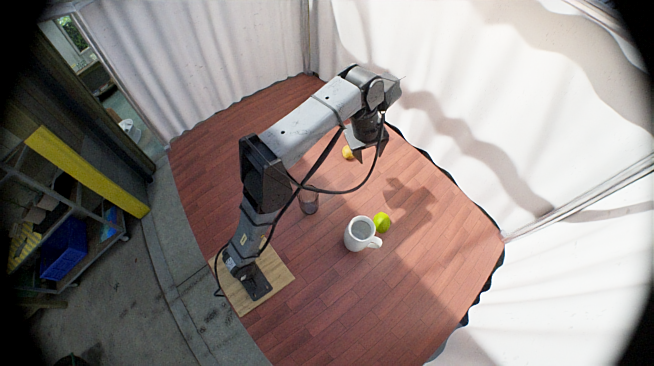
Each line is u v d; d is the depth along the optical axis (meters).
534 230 0.478
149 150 1.935
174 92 0.698
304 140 0.291
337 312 0.529
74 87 0.701
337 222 0.671
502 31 0.315
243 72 0.882
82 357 0.713
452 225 0.668
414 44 0.563
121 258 1.278
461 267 0.589
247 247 0.402
